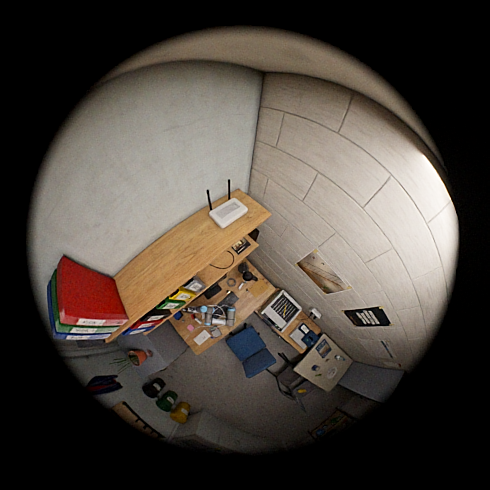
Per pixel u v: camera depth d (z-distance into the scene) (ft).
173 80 0.416
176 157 1.252
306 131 1.143
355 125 0.619
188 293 2.314
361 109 0.413
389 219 0.884
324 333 4.339
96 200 0.748
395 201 0.713
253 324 6.449
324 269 2.485
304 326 4.221
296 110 0.988
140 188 1.173
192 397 3.433
